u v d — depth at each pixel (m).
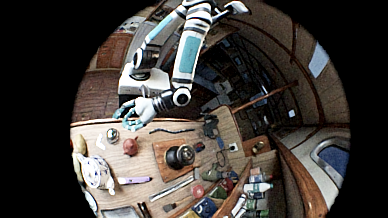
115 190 0.141
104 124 0.177
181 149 0.357
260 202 0.436
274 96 1.480
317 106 0.227
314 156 0.155
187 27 0.098
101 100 0.429
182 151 0.360
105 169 0.117
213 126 0.756
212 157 0.739
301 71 0.267
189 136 0.616
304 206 0.052
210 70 2.033
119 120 0.247
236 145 0.849
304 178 0.121
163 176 0.353
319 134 0.211
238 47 1.406
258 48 0.693
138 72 0.258
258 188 0.389
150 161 0.346
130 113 0.222
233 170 0.903
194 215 0.366
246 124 2.600
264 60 0.861
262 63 1.026
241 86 3.481
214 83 2.886
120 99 0.400
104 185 0.085
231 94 2.886
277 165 0.601
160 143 0.405
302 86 0.360
